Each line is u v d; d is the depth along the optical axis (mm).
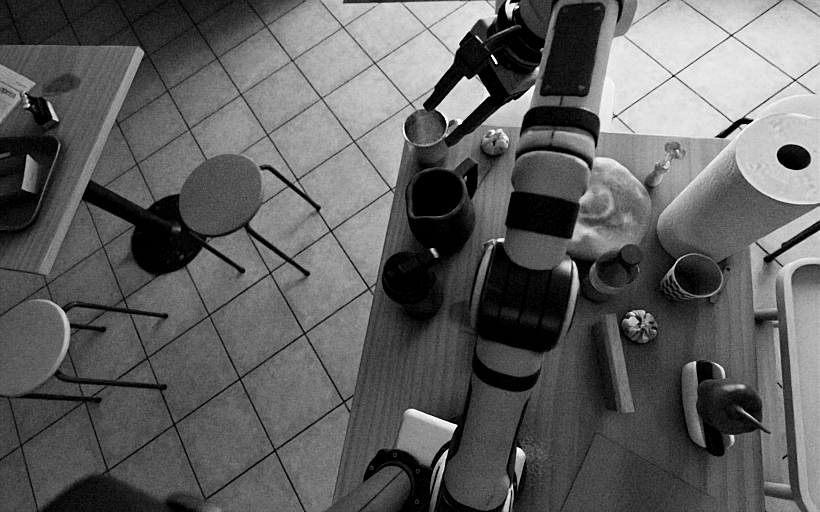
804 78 1646
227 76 2142
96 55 1253
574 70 298
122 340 1775
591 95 293
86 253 1944
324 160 1888
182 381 1675
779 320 734
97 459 1632
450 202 883
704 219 668
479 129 963
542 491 724
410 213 729
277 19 2210
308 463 1503
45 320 1339
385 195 1784
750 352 738
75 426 1690
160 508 147
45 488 1631
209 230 1341
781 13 1749
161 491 1556
